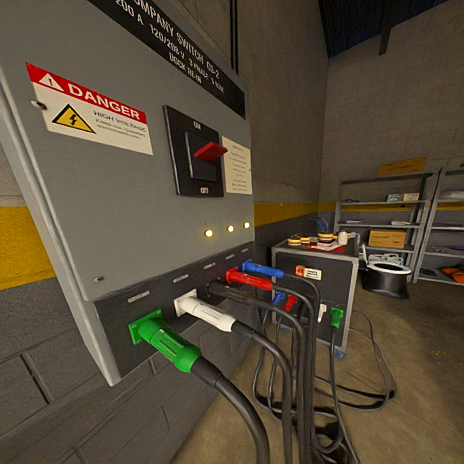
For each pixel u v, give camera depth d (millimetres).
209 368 228
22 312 319
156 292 341
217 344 856
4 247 294
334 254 912
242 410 191
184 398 701
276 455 677
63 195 215
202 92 379
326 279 963
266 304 373
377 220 2456
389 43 1961
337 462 645
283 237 1536
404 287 1756
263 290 1279
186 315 415
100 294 259
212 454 685
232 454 684
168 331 295
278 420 777
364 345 1182
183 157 343
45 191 203
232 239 537
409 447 686
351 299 912
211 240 456
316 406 836
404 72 1953
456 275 1888
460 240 2044
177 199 354
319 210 2876
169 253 352
